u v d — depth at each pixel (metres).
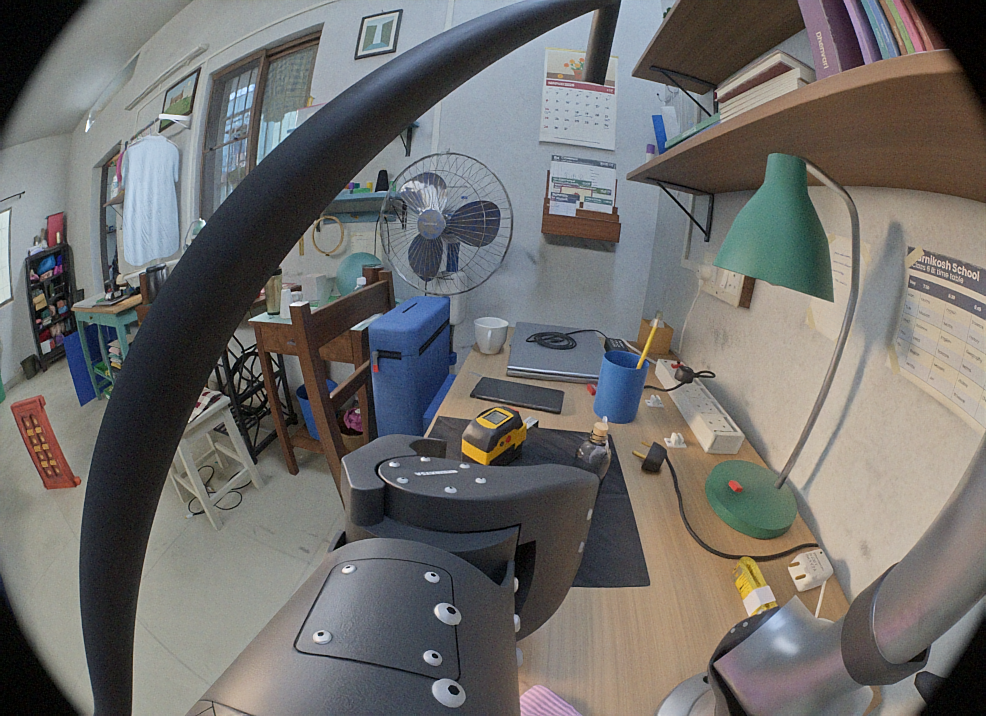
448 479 0.114
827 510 0.279
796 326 0.410
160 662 0.333
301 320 0.535
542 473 0.137
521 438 0.430
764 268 0.216
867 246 0.239
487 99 1.033
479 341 0.766
